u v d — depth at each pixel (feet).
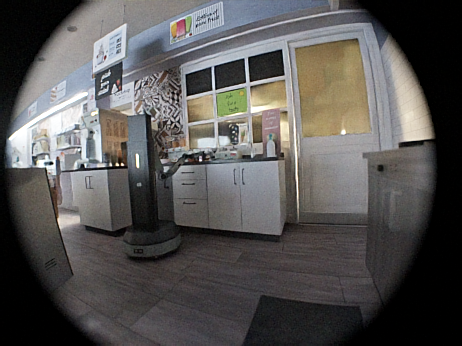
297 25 7.372
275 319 3.106
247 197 6.729
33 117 16.286
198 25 8.197
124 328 2.950
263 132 8.256
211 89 9.866
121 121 8.774
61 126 16.030
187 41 8.487
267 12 6.936
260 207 6.554
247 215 6.758
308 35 7.691
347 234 6.595
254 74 8.908
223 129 19.384
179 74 10.469
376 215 3.244
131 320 3.171
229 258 5.604
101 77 8.201
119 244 6.883
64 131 14.499
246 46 8.845
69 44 9.468
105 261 5.516
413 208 1.936
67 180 12.755
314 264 4.871
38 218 3.544
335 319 2.877
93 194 7.830
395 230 2.323
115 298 3.796
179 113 10.569
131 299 3.796
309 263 4.952
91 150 8.343
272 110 8.127
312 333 2.675
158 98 11.145
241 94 9.216
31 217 3.357
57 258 3.785
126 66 10.198
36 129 18.965
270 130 8.105
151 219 5.768
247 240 6.871
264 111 8.308
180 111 10.536
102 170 7.476
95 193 7.762
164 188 8.122
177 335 2.866
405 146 2.693
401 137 5.864
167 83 10.833
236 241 6.838
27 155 19.551
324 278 4.190
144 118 5.751
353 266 4.499
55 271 3.603
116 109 13.371
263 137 8.238
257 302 3.633
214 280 4.513
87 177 7.968
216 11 7.803
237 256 5.702
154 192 5.881
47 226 3.746
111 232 7.742
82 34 8.913
